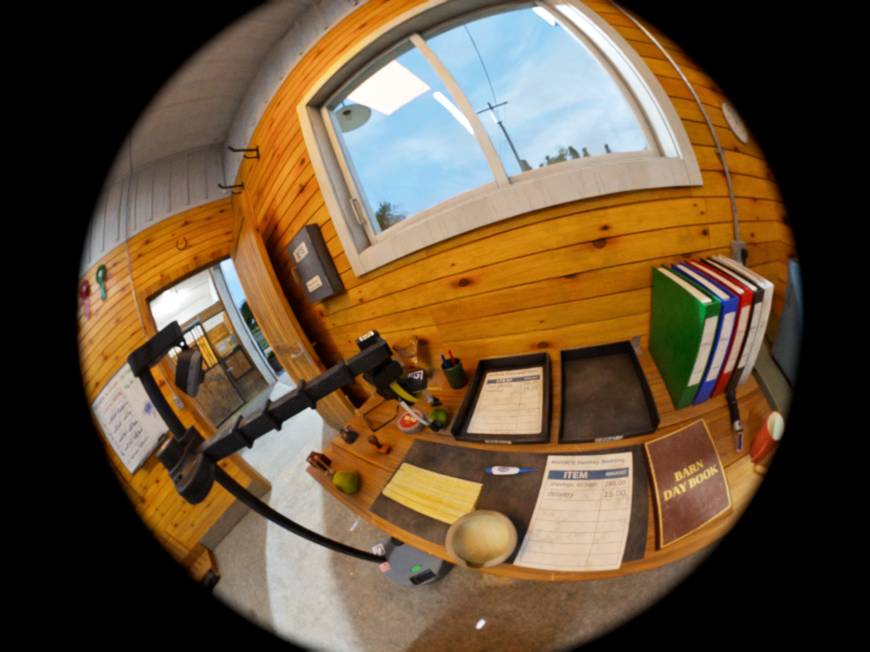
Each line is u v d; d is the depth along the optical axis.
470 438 0.504
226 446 0.219
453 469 0.447
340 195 0.739
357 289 0.928
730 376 0.139
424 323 0.854
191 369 0.240
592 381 0.505
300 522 0.799
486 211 0.542
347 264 0.882
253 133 0.721
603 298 0.518
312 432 1.890
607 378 0.481
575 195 0.417
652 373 0.394
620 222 0.400
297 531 0.309
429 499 0.373
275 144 0.710
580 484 0.275
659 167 0.245
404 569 0.441
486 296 0.688
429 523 0.315
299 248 0.865
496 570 0.171
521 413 0.530
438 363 0.930
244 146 0.814
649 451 0.223
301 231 0.806
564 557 0.144
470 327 0.771
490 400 0.629
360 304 0.970
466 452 0.486
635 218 0.371
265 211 1.001
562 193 0.430
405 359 1.013
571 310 0.582
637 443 0.271
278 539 0.594
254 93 0.511
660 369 0.372
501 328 0.719
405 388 0.517
